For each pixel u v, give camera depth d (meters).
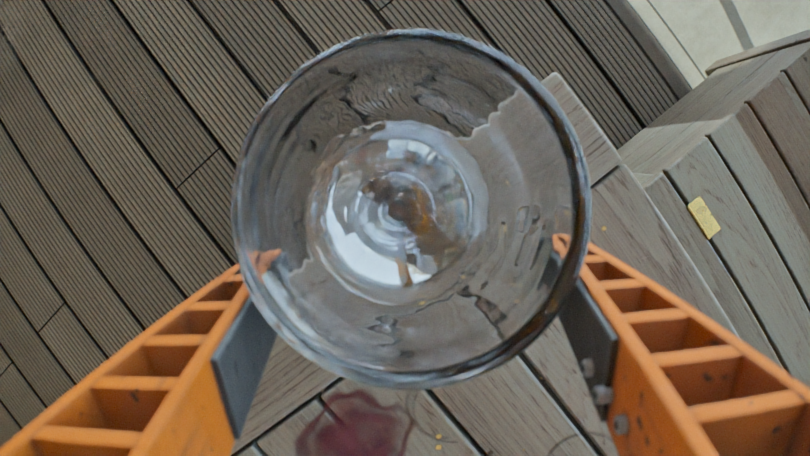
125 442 0.051
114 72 1.167
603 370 0.071
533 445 0.446
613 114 1.124
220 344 0.072
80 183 1.209
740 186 0.699
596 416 0.439
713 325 0.067
